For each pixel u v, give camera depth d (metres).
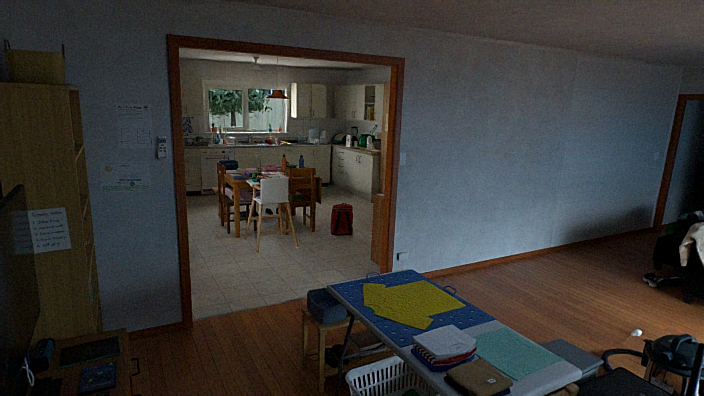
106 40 2.693
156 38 2.824
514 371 1.708
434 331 1.827
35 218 2.008
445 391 1.592
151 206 3.025
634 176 6.024
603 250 5.574
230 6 2.999
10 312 1.389
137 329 3.156
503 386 1.546
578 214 5.559
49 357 1.938
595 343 3.338
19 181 1.950
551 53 4.681
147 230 3.046
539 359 1.799
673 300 4.160
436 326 2.032
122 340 2.164
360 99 8.250
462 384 1.547
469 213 4.583
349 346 2.970
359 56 3.551
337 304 2.781
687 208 7.011
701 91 5.859
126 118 2.835
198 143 7.529
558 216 5.360
